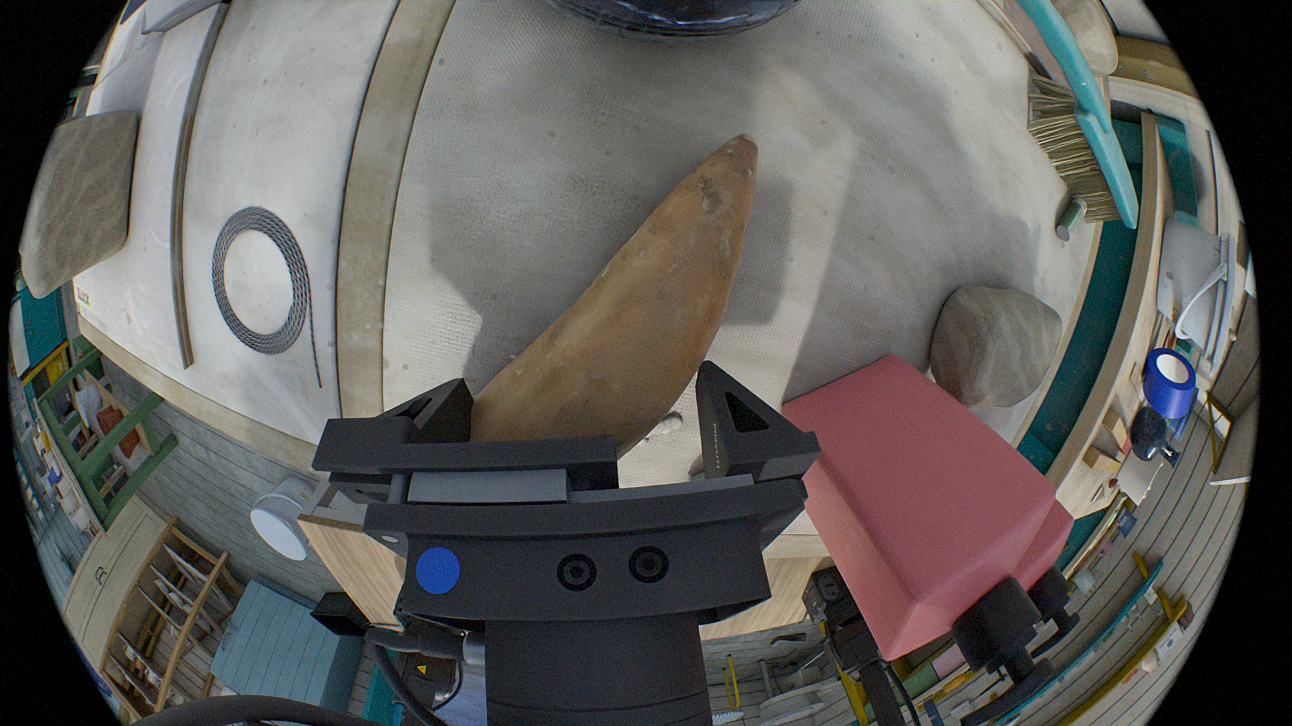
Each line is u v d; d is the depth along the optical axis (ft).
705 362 0.474
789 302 0.564
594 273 0.520
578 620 0.217
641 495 0.294
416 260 0.483
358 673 5.174
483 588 0.228
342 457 0.276
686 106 0.431
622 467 0.670
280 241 0.427
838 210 0.505
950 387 0.558
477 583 0.230
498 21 0.351
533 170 0.451
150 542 3.101
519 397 0.433
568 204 0.476
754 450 0.383
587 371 0.398
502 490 0.276
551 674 0.198
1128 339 0.559
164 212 0.302
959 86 0.402
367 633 0.267
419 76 0.374
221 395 0.523
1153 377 0.572
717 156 0.386
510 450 0.291
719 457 0.411
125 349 0.412
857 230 0.520
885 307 0.582
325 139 0.380
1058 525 0.390
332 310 0.497
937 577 0.282
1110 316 0.699
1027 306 0.446
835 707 6.384
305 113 0.352
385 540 0.257
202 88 0.247
